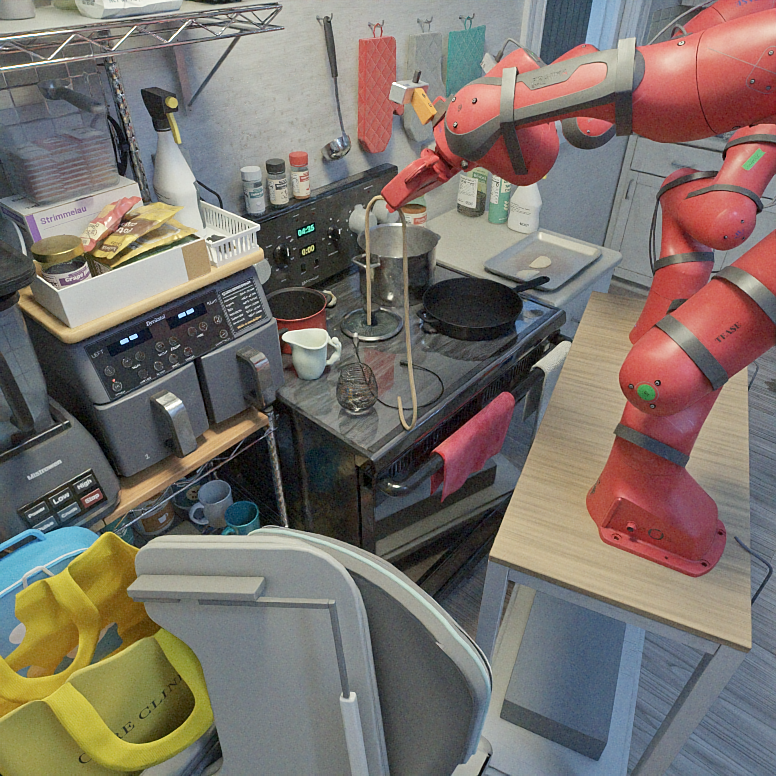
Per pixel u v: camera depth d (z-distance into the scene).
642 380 0.777
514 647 1.692
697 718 0.998
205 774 0.900
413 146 1.914
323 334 1.382
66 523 1.008
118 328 1.014
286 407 1.330
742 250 3.005
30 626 0.932
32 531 0.945
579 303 1.841
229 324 1.153
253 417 1.288
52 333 0.958
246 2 1.013
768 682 1.764
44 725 0.781
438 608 0.728
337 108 1.545
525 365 1.581
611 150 3.056
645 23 2.719
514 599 1.825
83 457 1.013
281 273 1.608
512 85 0.739
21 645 0.934
